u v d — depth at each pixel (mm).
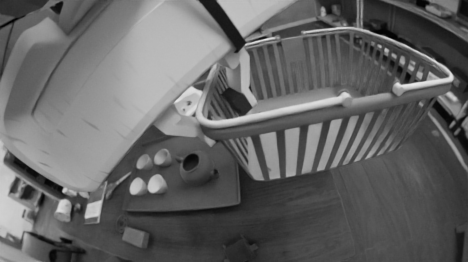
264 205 345
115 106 62
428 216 409
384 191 684
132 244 363
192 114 685
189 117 110
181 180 479
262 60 2200
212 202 395
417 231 412
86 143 62
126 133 70
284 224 299
